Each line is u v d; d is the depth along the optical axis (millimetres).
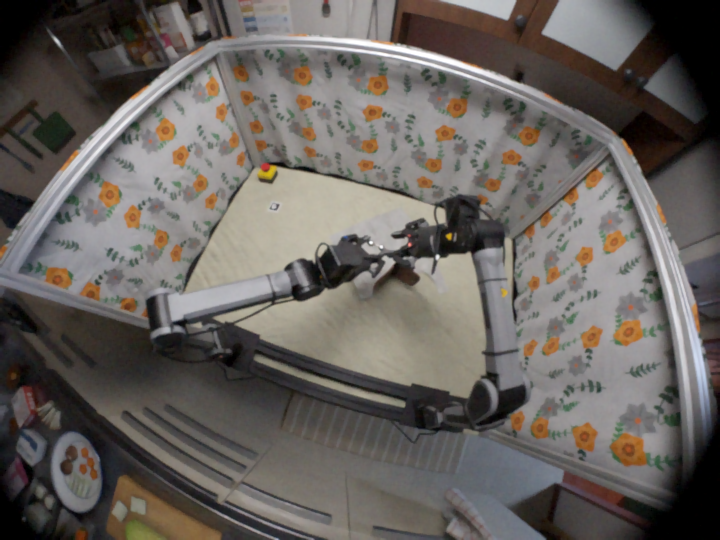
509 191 757
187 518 434
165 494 467
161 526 409
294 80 637
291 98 719
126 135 416
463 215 412
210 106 648
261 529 460
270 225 936
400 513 757
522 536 604
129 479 461
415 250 533
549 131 495
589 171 495
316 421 1300
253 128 883
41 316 997
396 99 625
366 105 664
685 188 438
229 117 757
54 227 320
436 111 602
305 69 594
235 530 445
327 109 733
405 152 813
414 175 891
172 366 1384
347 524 622
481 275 354
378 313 814
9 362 556
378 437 1265
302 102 715
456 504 724
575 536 744
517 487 1084
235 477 707
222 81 637
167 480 489
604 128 391
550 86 679
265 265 873
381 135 773
